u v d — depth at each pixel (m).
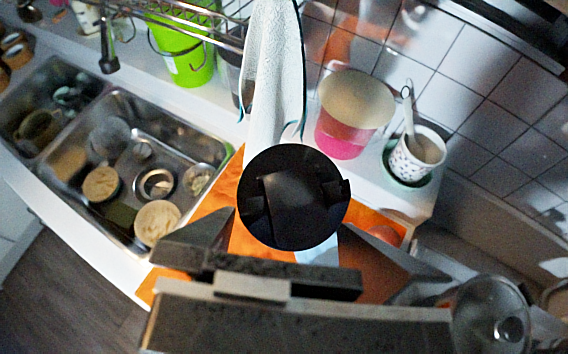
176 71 0.638
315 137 0.618
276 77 0.302
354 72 0.544
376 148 0.631
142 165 0.891
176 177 0.879
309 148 0.194
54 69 0.896
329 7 0.472
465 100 0.463
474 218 0.658
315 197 0.172
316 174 0.184
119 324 1.236
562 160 0.411
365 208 0.641
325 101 0.503
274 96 0.325
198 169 0.838
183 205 0.832
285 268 0.086
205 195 0.644
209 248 0.094
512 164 0.496
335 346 0.074
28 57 0.854
